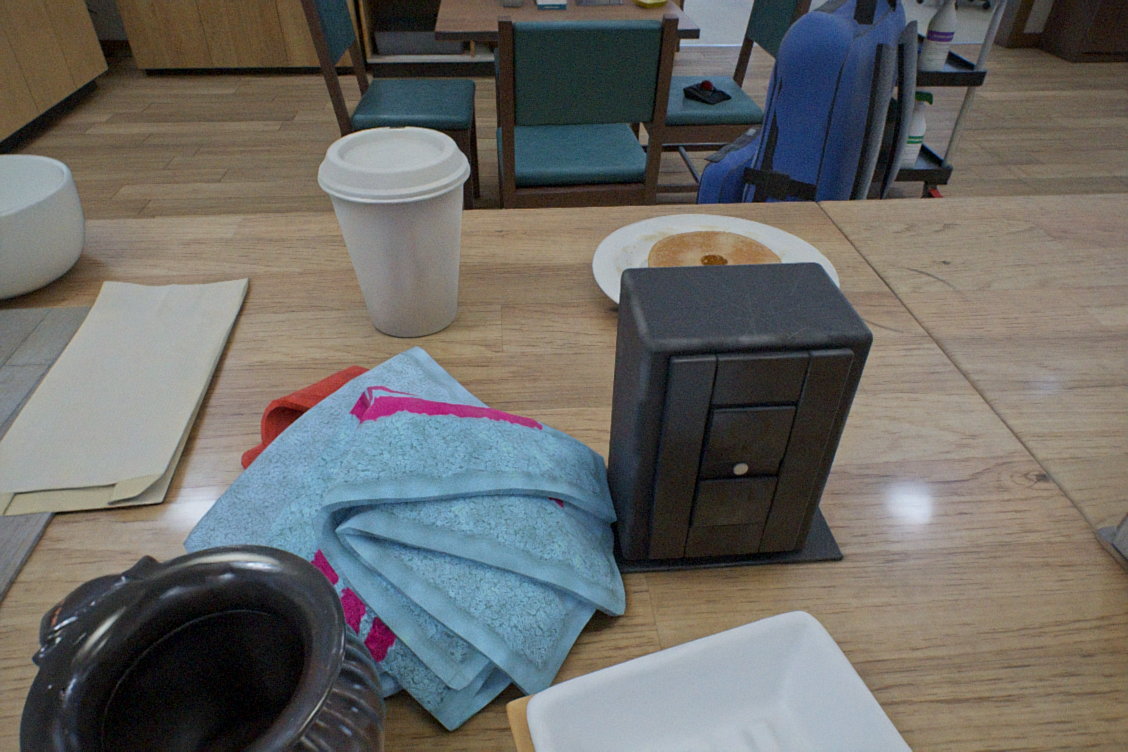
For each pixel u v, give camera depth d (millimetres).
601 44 1740
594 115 1864
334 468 317
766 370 274
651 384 280
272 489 334
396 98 2492
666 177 3148
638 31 1729
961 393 456
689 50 4867
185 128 3561
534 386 457
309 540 295
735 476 309
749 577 344
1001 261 594
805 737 260
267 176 3105
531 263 582
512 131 1866
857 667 308
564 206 2039
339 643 207
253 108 3813
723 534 331
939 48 2528
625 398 315
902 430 428
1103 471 403
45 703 194
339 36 2342
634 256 569
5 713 288
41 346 479
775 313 286
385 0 4500
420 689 284
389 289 467
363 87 2666
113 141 3411
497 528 303
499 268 575
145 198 2915
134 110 3764
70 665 204
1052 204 684
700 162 3289
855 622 325
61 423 413
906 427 430
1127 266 590
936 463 406
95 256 582
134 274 561
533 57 1743
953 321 522
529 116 1845
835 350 275
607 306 532
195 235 613
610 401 446
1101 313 533
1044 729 288
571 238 617
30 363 464
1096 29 4578
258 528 327
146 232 617
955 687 301
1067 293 555
